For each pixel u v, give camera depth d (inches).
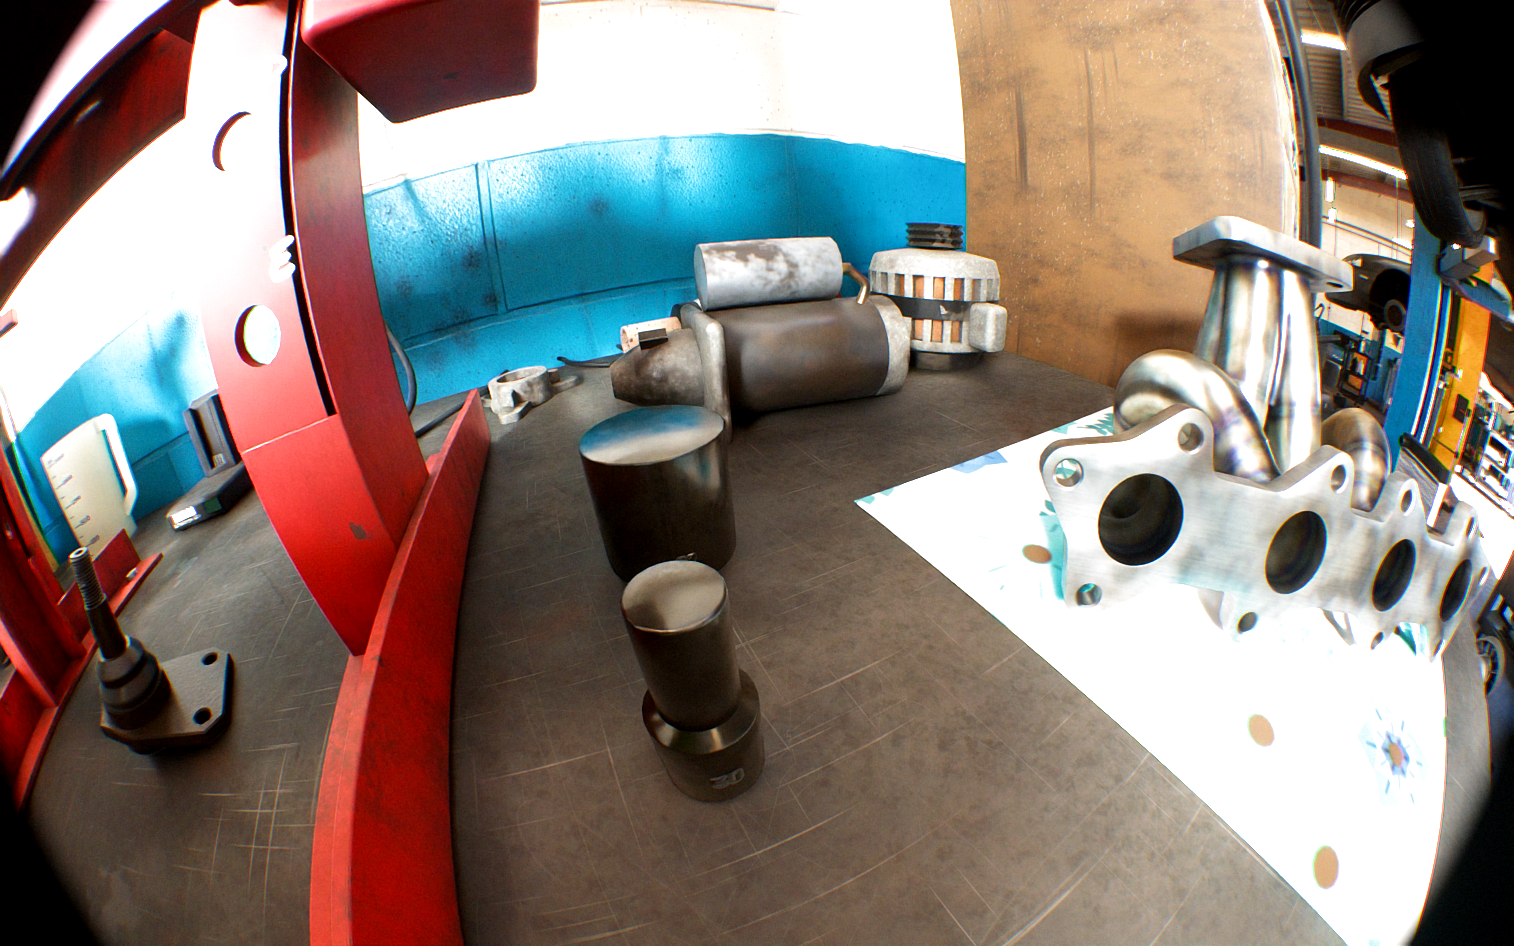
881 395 14.93
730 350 11.93
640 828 3.98
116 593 5.30
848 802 4.15
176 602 6.13
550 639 6.55
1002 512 8.61
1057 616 6.01
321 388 4.13
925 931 2.71
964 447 11.34
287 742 4.01
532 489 10.94
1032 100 14.43
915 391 15.33
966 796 3.95
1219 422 5.16
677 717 3.67
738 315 12.34
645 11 16.45
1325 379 133.90
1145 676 4.62
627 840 3.84
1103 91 11.08
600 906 3.13
